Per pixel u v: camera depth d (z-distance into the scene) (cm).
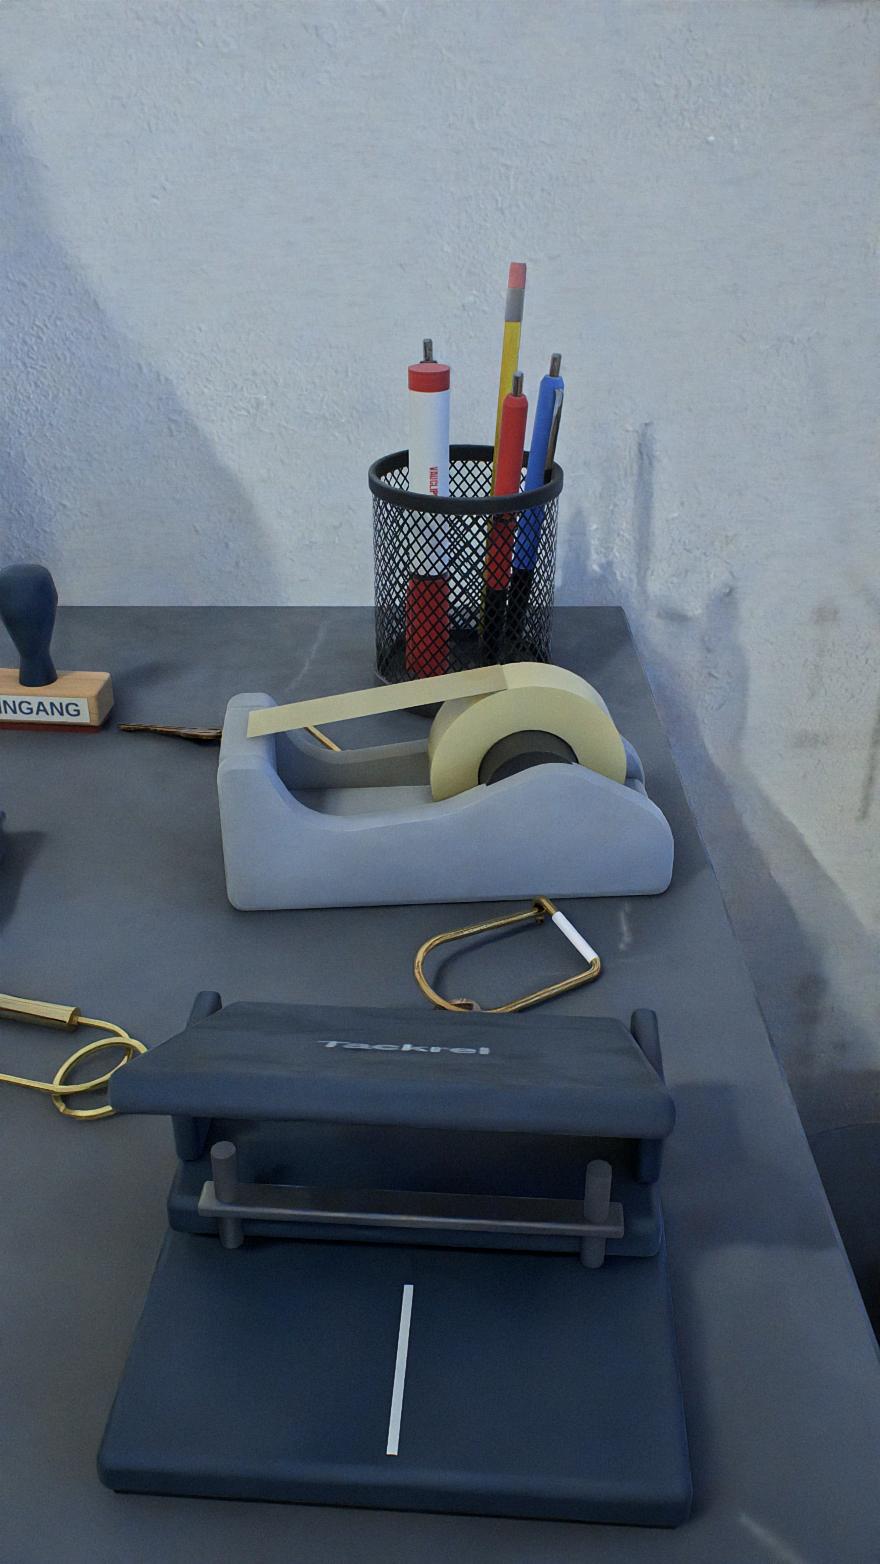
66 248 62.3
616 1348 27.8
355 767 46.8
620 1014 39.5
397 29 58.0
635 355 64.8
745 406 66.0
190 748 54.4
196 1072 22.3
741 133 60.1
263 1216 28.5
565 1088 22.0
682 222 61.9
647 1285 29.2
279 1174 29.9
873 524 69.0
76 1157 34.4
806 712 74.3
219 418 66.2
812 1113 88.7
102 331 64.1
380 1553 25.4
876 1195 79.5
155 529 69.0
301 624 66.0
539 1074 23.1
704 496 68.2
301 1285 29.1
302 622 66.2
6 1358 29.1
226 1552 25.4
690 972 41.3
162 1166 34.1
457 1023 29.3
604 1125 21.7
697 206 61.6
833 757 75.6
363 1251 30.0
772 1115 35.8
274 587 70.5
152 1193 33.3
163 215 61.6
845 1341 29.5
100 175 60.8
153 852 47.4
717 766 75.9
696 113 59.7
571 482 67.8
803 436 66.8
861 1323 30.0
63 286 63.1
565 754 43.0
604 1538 25.6
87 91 59.2
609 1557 25.3
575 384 65.5
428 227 61.9
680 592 70.8
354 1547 25.5
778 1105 36.1
